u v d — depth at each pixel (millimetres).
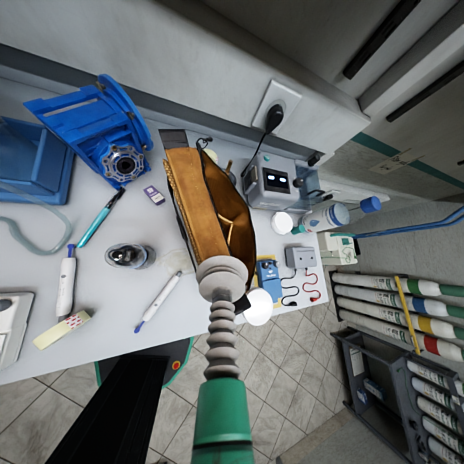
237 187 390
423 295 1124
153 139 329
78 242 236
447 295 1019
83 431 399
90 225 253
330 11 207
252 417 1085
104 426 420
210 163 201
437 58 235
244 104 276
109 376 580
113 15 169
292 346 1335
